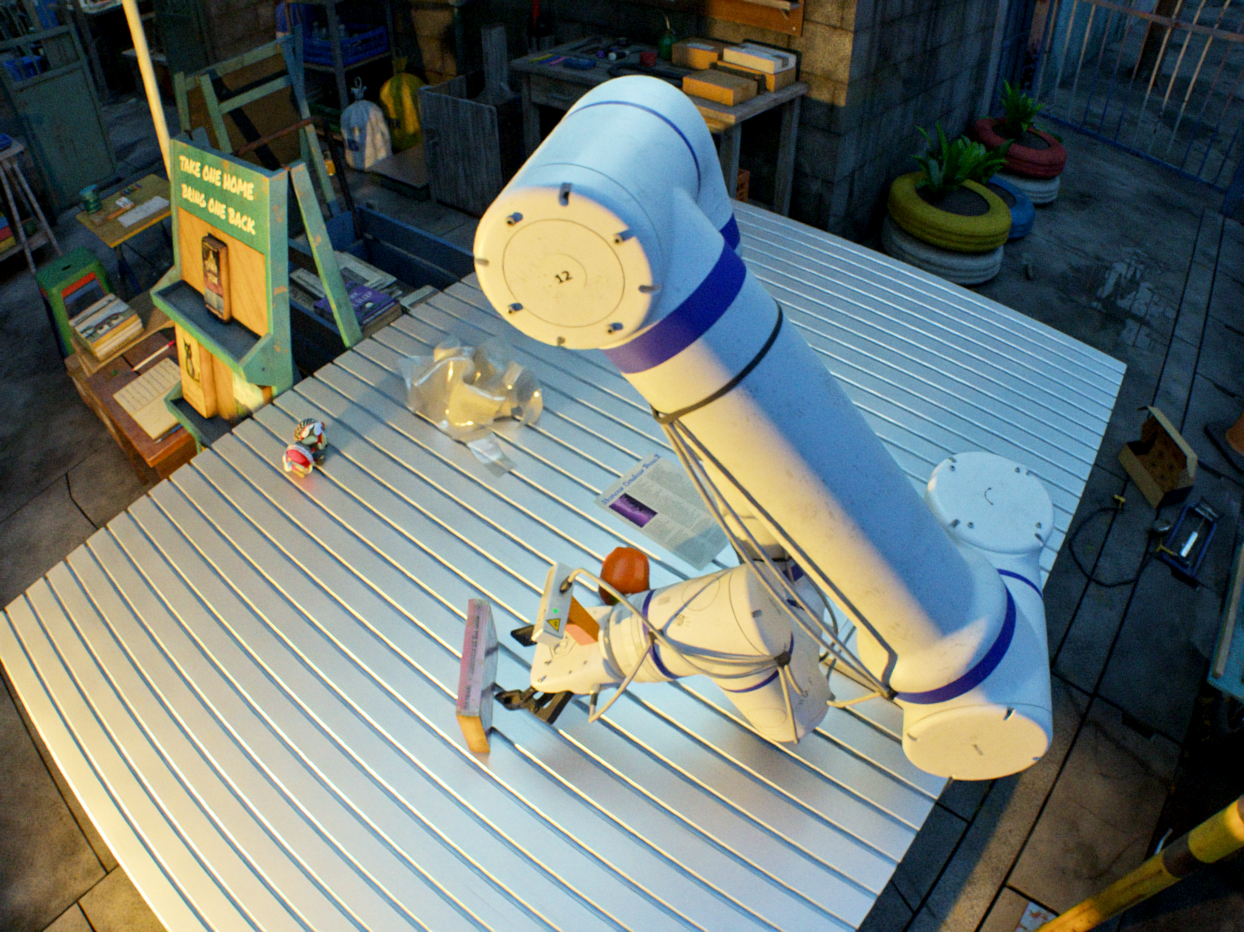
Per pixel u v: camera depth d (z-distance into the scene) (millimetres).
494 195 3427
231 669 1054
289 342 1489
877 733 990
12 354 3057
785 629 817
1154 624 2029
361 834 896
